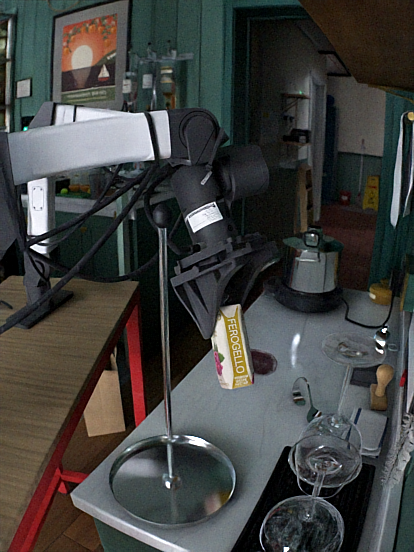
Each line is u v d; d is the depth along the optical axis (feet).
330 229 18.244
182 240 8.453
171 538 1.331
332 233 17.589
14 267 9.078
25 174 1.271
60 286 1.250
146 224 7.125
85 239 7.463
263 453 1.808
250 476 1.666
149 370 7.572
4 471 1.439
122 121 1.389
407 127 5.836
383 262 7.240
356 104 22.777
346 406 2.130
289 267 3.280
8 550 1.118
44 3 8.727
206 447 1.824
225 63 7.349
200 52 7.581
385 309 3.337
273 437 1.916
